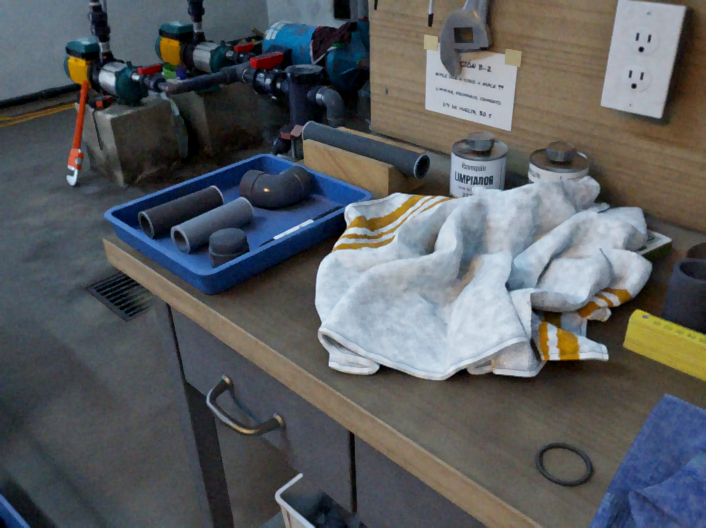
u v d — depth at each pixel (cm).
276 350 61.8
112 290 230.1
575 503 46.3
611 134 80.8
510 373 56.3
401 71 100.3
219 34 478.8
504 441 51.4
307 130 96.9
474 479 48.3
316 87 255.7
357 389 56.9
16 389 185.7
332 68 364.1
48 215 279.7
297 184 85.0
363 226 76.8
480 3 84.2
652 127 77.0
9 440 169.0
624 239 66.8
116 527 145.8
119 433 170.1
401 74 100.5
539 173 78.5
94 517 148.2
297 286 71.1
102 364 194.1
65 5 396.2
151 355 197.1
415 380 57.7
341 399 56.4
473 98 92.9
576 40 79.3
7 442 168.5
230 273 69.7
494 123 92.0
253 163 93.4
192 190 87.4
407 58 98.5
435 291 67.4
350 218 77.7
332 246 78.3
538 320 58.8
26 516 148.9
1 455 164.7
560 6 79.0
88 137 308.8
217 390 77.7
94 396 182.4
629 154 80.2
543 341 57.3
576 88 81.7
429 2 91.9
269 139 350.6
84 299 223.9
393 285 63.6
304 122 263.4
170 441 167.3
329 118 253.9
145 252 76.2
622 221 67.6
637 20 69.0
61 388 185.6
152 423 172.9
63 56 405.6
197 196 82.8
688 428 51.9
